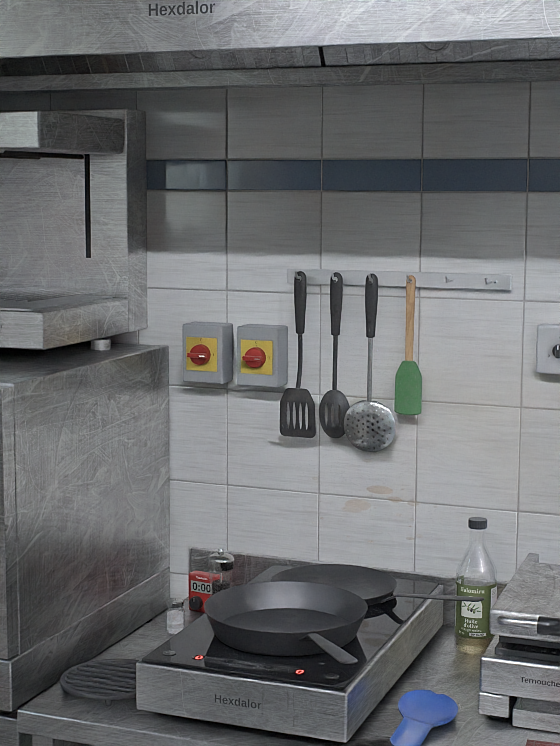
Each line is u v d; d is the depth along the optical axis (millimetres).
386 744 2051
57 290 2650
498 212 2491
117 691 2232
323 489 2688
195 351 2666
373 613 2371
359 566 2603
